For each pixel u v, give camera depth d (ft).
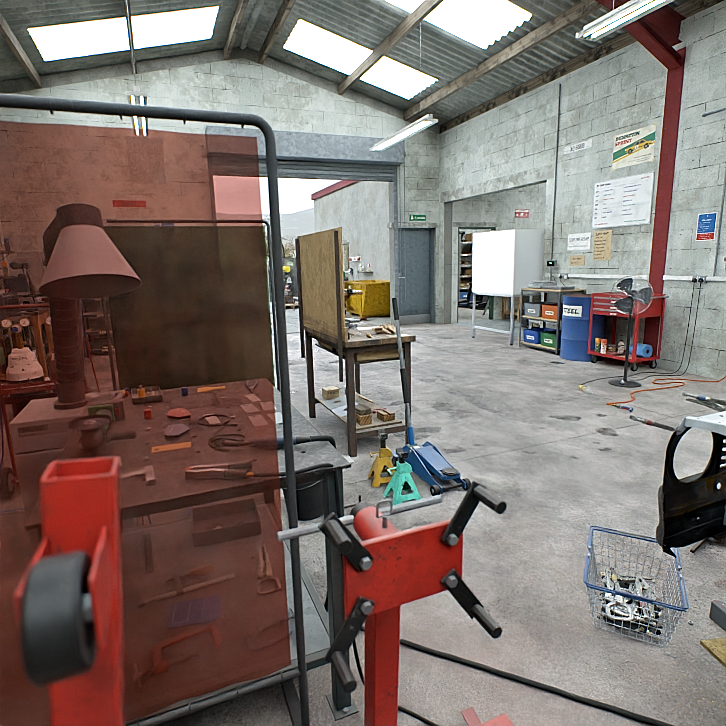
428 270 35.912
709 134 17.695
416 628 6.360
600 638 6.107
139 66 26.469
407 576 3.043
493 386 18.155
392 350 12.112
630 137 20.558
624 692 5.347
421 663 5.807
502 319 37.523
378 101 31.736
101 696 1.585
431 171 34.012
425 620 6.496
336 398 14.457
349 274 52.234
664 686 5.407
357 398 14.697
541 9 20.187
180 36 24.941
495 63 23.782
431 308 36.397
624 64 20.490
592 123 22.230
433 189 34.310
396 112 32.319
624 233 21.288
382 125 32.125
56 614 1.131
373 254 45.970
